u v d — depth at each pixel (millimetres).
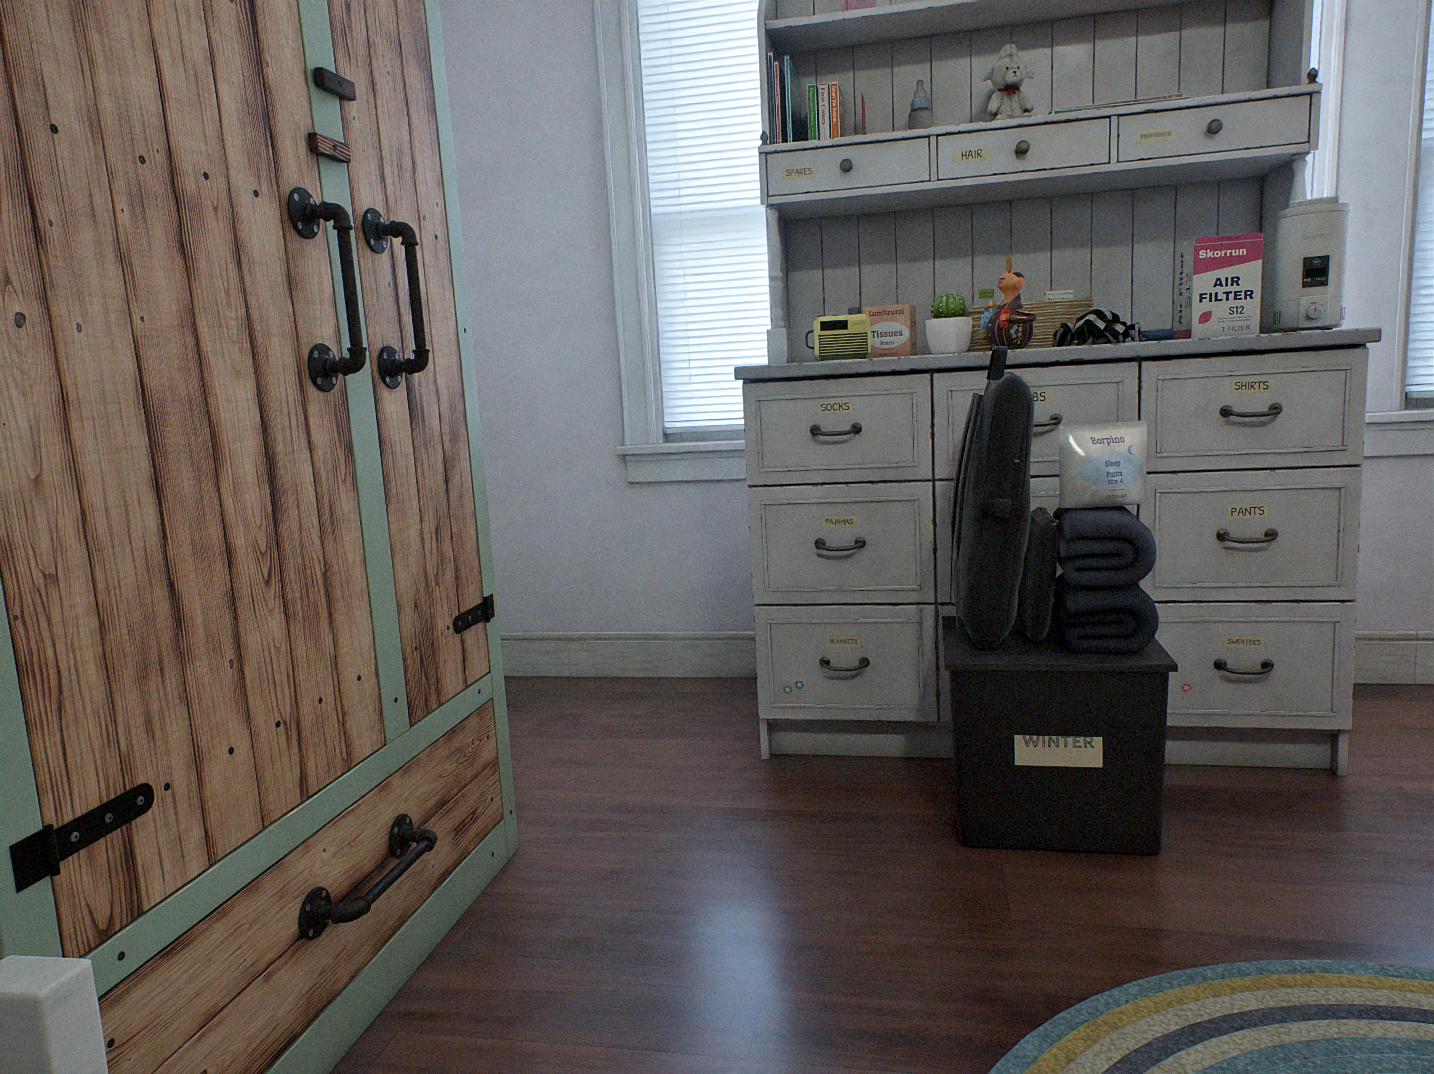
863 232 2622
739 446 2862
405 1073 1351
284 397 1293
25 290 933
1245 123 2156
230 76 1213
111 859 1013
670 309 2891
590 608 3078
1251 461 2028
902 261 2615
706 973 1531
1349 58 2443
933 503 2184
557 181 2880
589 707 2808
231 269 1202
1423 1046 1303
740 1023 1411
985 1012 1407
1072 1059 1305
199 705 1134
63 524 965
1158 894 1689
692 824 2038
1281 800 2014
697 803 2137
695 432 2974
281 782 1271
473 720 1796
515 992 1513
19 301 927
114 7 1046
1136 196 2484
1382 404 2550
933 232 2594
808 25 2379
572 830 2043
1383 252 2495
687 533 2978
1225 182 2442
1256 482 2033
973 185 2286
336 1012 1379
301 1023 1305
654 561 3013
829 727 2351
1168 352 2010
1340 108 2463
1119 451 1838
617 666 3078
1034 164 2247
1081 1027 1364
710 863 1872
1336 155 2476
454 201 1770
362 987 1440
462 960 1605
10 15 930
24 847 917
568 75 2825
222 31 1202
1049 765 1817
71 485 975
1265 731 2129
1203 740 2190
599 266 2897
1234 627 2087
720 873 1833
